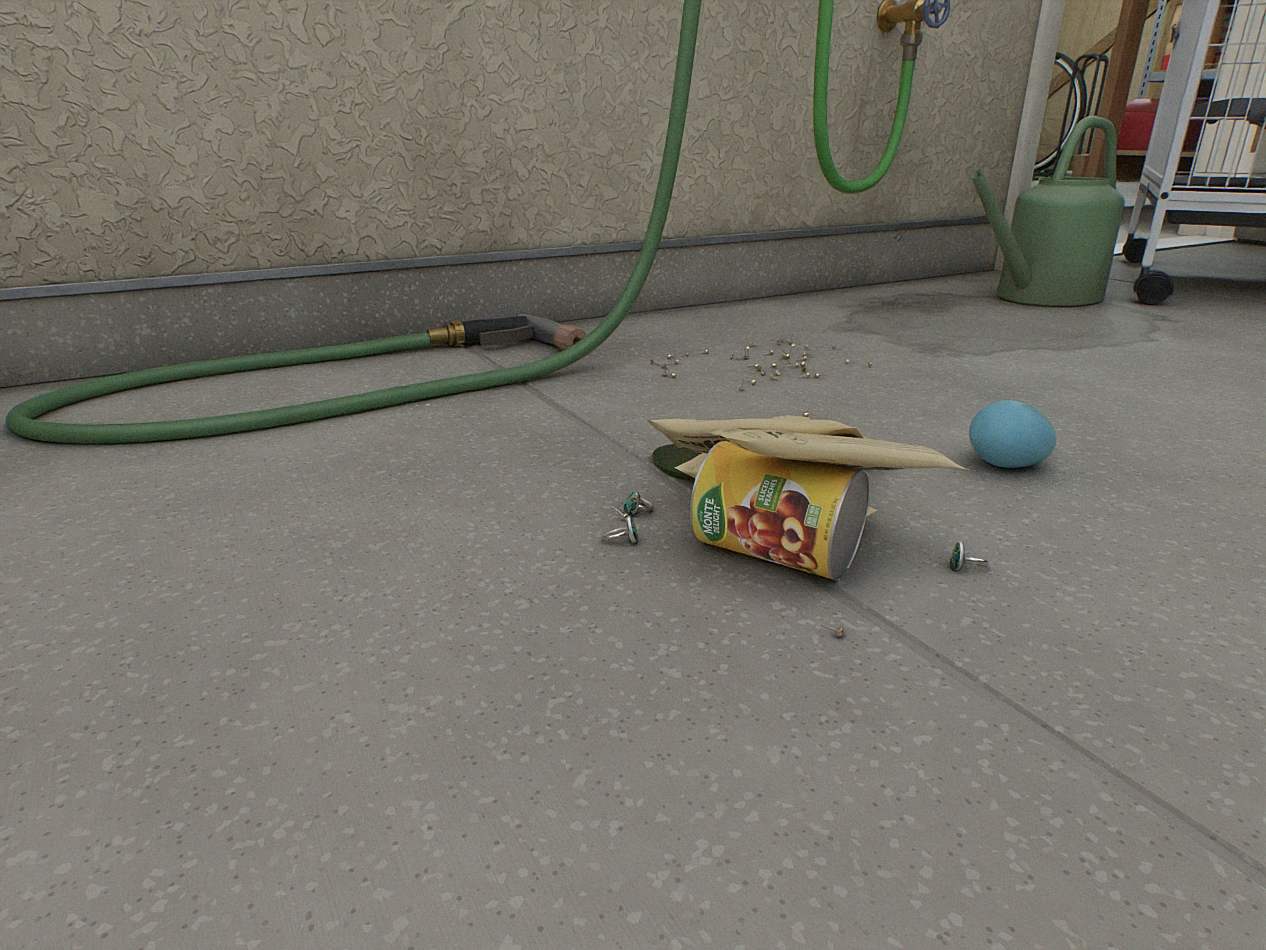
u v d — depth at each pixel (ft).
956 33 4.751
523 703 1.417
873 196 4.881
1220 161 7.027
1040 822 1.176
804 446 1.636
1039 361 3.460
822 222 4.763
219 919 1.032
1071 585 1.780
